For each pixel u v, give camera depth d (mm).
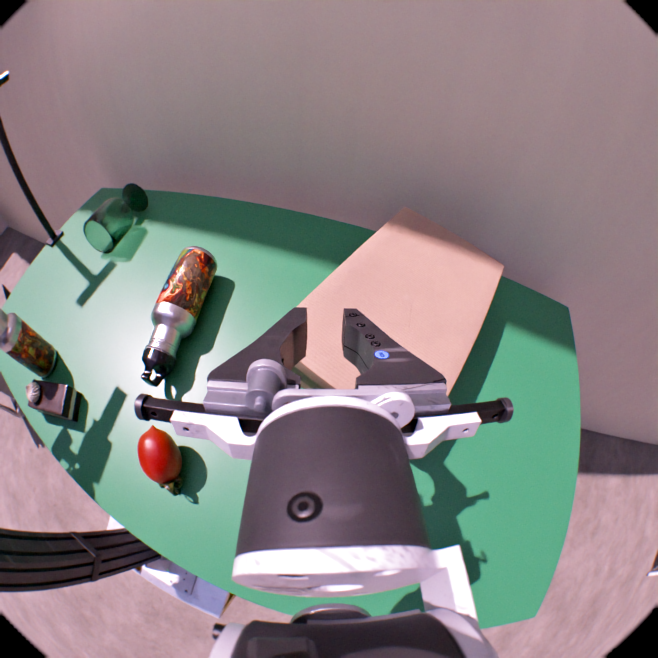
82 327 388
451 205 485
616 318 463
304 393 93
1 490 529
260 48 316
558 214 381
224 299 433
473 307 313
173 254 485
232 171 589
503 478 294
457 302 316
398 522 51
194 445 311
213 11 238
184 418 101
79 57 263
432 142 395
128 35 252
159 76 374
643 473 741
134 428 311
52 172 743
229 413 107
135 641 334
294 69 347
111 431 303
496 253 527
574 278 465
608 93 137
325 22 255
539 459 303
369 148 450
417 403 108
